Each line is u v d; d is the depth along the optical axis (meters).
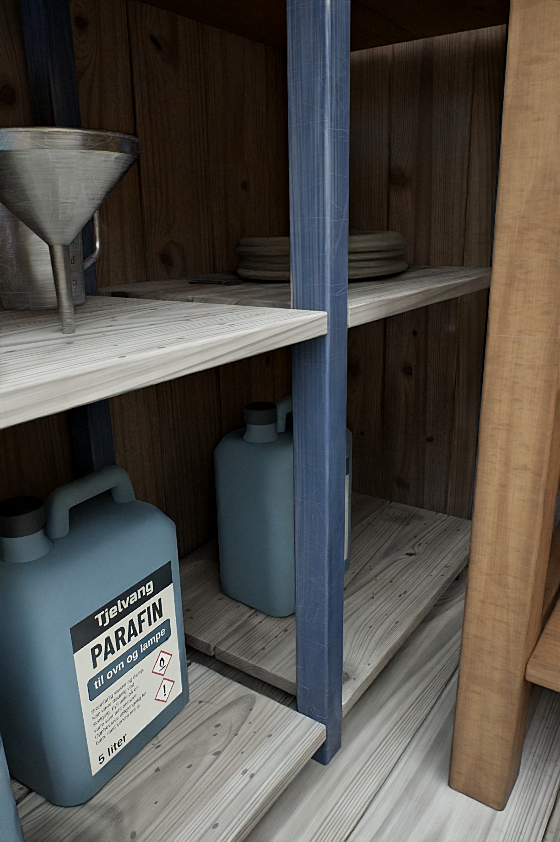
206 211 0.971
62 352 0.388
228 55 0.952
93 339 0.430
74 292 0.609
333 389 0.567
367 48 1.043
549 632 0.625
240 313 0.537
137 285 0.811
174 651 0.664
